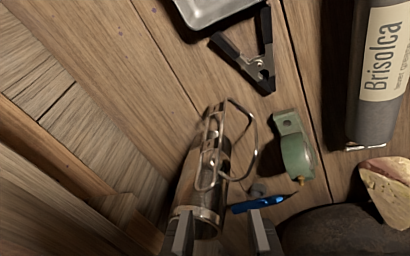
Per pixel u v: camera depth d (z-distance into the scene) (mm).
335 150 415
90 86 408
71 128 386
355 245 441
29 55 353
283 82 344
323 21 284
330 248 463
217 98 381
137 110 428
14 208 221
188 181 357
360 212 458
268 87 337
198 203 328
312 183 483
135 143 491
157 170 542
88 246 264
